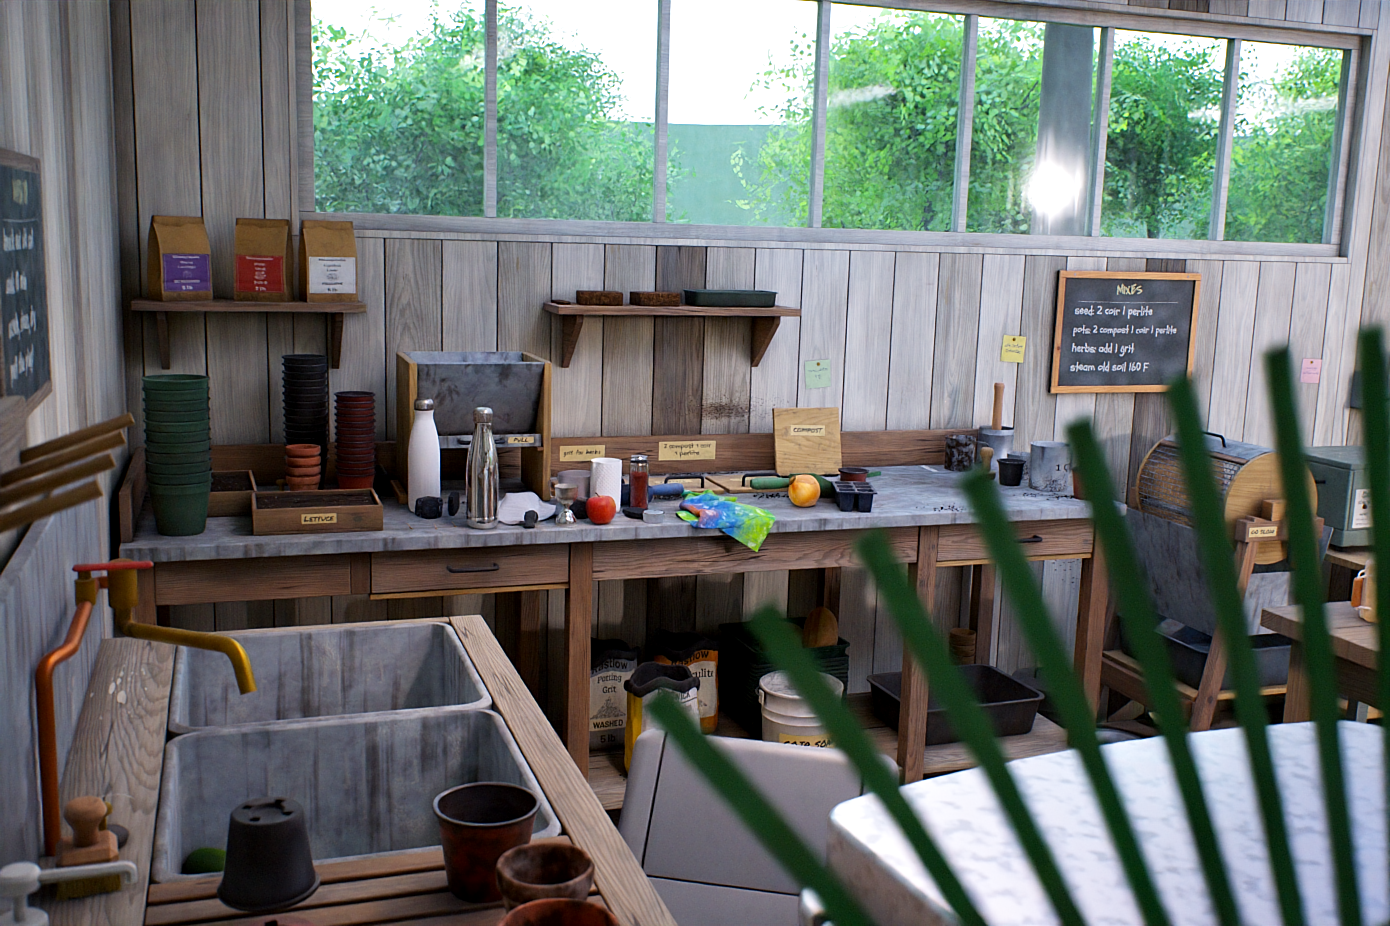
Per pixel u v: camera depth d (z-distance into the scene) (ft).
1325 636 1.010
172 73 10.160
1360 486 12.990
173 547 8.707
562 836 4.753
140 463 9.828
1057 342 13.014
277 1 10.310
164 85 10.156
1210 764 4.617
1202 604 12.245
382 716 5.843
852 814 4.132
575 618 9.808
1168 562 12.564
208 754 5.602
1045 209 24.994
